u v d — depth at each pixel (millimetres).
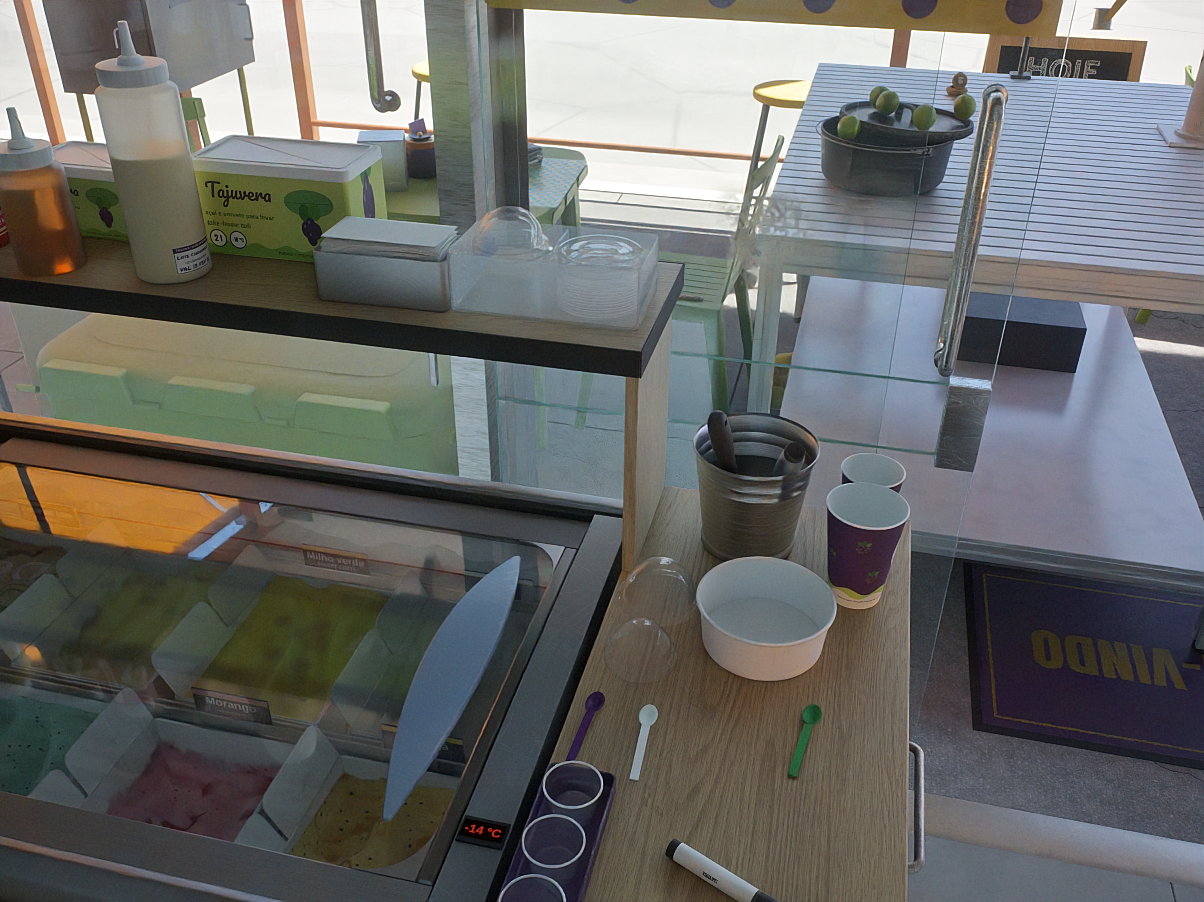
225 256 1348
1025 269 2140
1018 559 2495
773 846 972
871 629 1222
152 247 1245
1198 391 3603
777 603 1246
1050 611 2632
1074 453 2812
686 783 1032
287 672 1440
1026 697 2383
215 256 1347
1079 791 2170
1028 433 2896
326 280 1220
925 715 2342
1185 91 3302
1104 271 2112
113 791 1251
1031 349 3185
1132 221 2322
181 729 1310
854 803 1014
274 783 1168
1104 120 3017
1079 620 2605
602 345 1147
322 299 1235
